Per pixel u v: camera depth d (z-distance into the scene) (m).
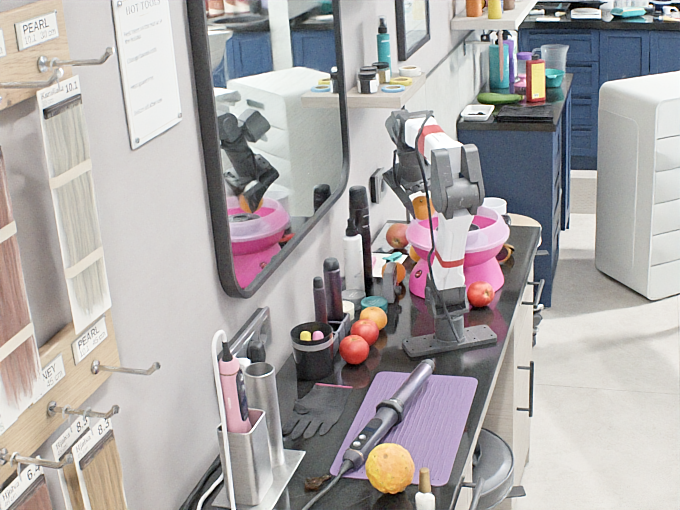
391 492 1.612
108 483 1.283
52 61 1.181
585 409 3.321
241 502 1.638
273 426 1.708
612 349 3.700
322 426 1.858
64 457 1.116
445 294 2.089
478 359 2.066
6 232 1.045
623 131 3.932
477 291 2.266
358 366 2.075
